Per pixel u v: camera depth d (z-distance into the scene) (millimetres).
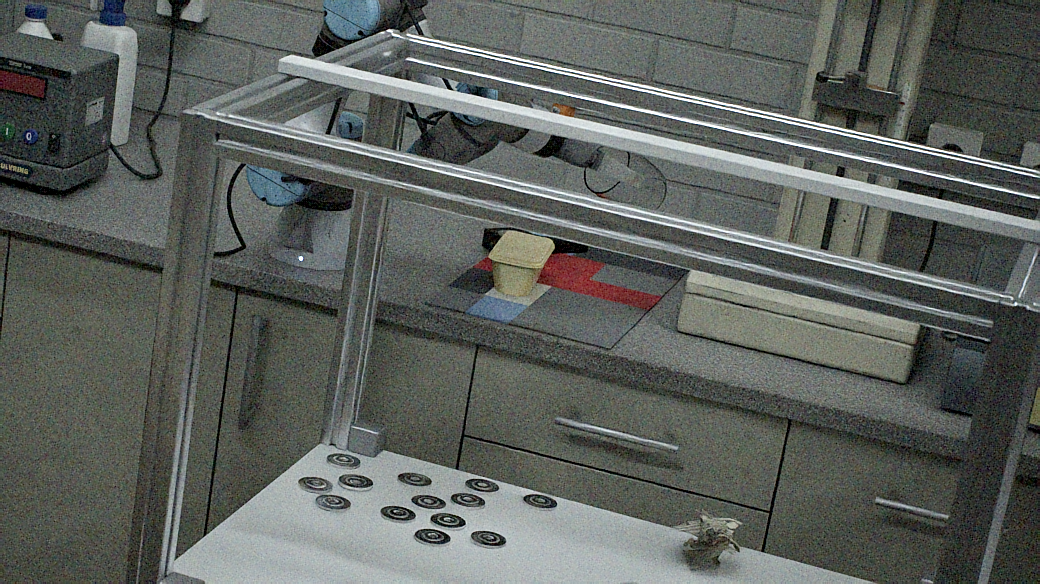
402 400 3222
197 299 2474
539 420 3169
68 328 3348
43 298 3348
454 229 3555
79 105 3369
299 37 3840
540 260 3248
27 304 3358
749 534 3121
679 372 3071
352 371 3082
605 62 3698
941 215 2440
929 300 2207
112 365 3342
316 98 2674
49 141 3366
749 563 2956
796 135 2810
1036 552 3011
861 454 3047
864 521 3069
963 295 2194
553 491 3190
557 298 3286
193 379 2519
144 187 3521
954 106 3554
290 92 2589
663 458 3130
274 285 3213
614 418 3136
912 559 3063
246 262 3240
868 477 3052
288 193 3112
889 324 3142
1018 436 2811
